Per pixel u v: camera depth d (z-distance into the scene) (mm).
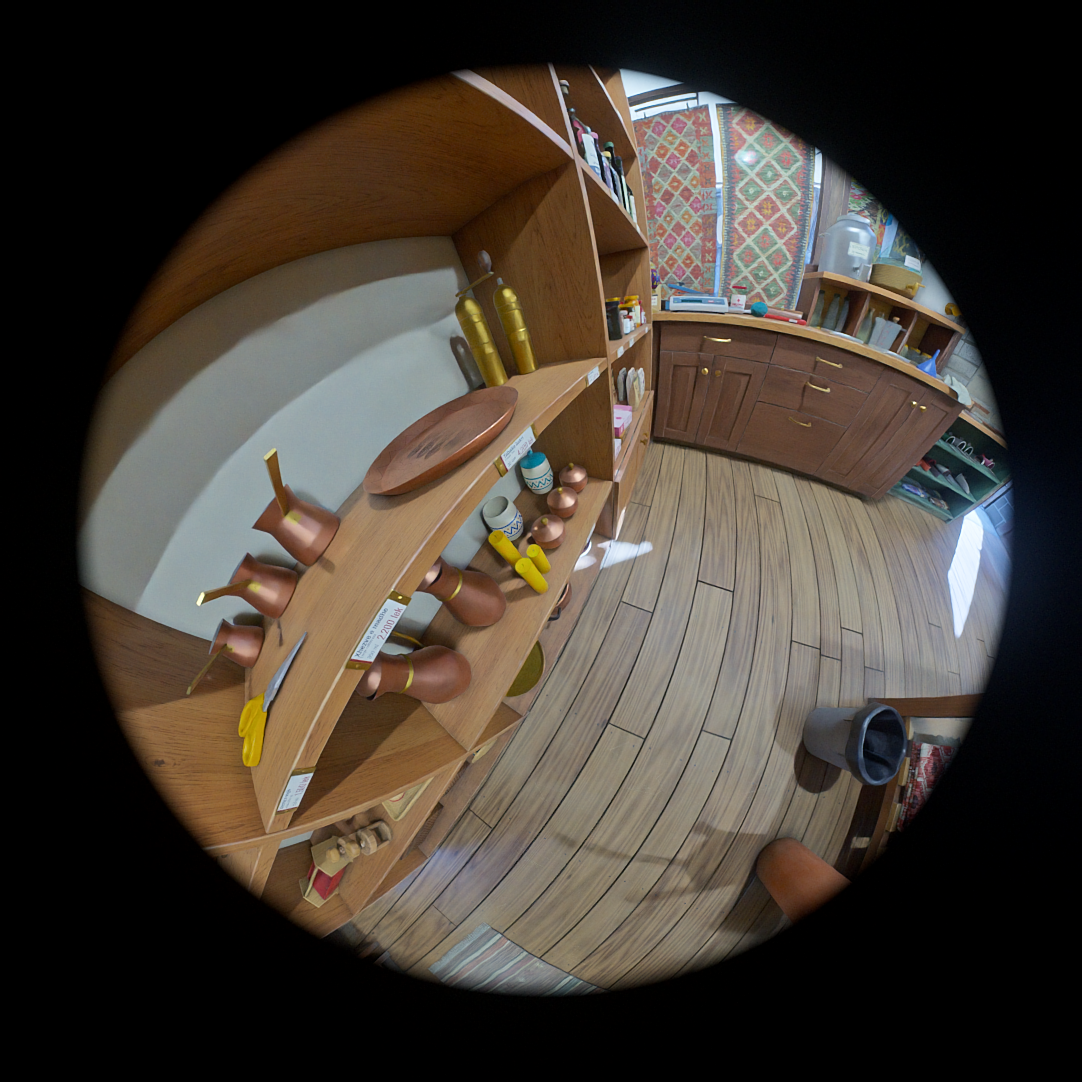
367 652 115
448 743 300
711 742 422
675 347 782
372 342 217
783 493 854
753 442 913
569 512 563
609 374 377
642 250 435
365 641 113
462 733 330
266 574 145
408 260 179
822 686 343
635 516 1065
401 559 145
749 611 633
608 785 434
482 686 390
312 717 77
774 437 803
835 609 458
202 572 91
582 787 447
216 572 109
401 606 138
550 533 500
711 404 915
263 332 87
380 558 153
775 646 516
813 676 383
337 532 215
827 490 743
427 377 328
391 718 274
